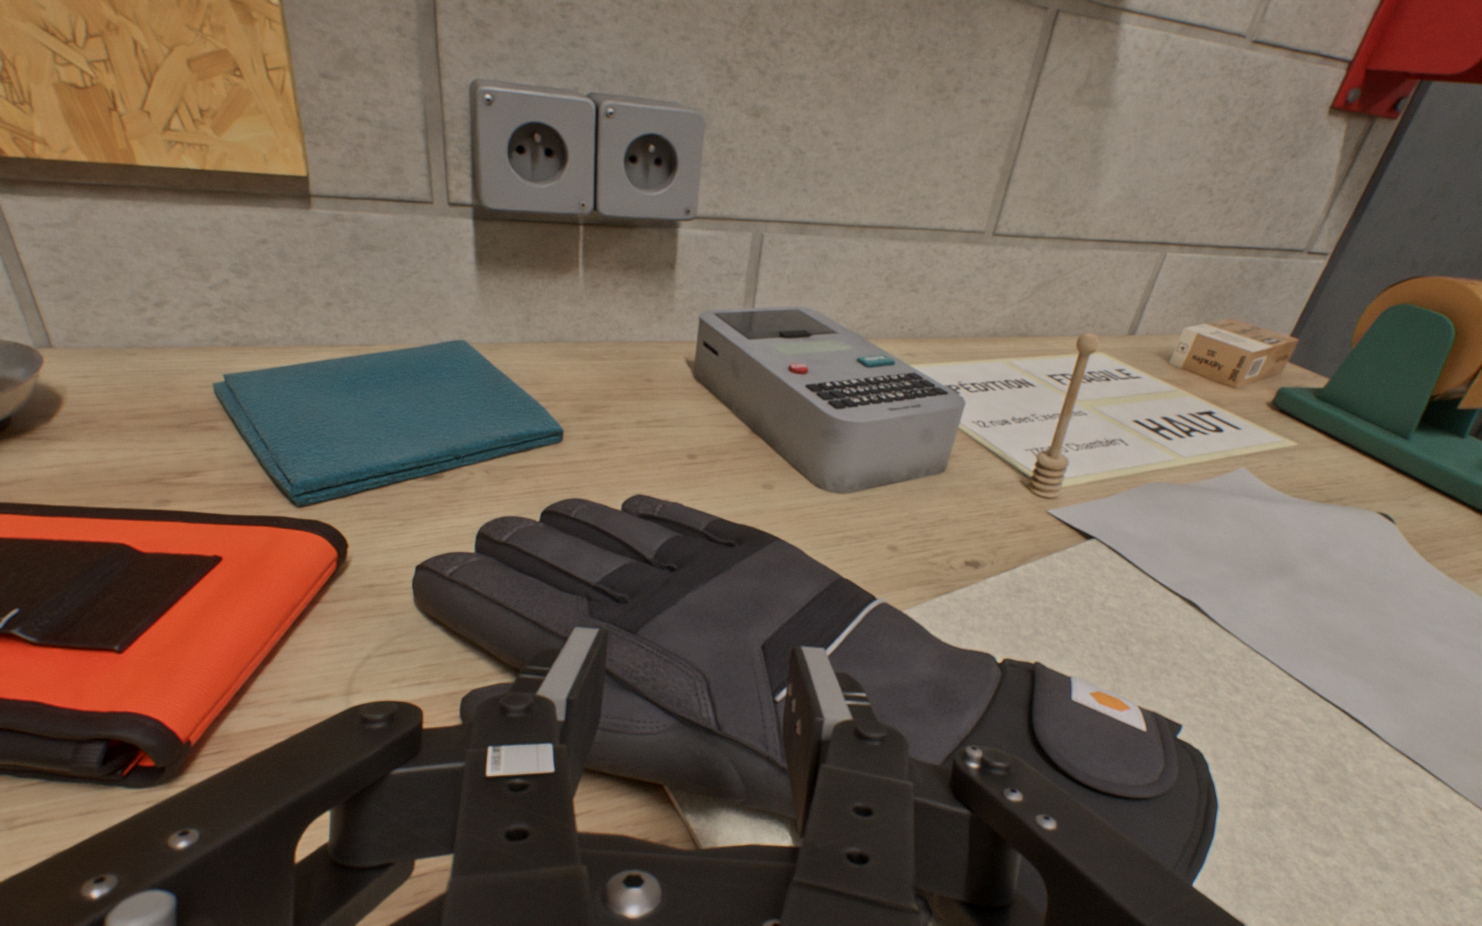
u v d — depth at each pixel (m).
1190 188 0.782
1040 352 0.751
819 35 0.561
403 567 0.335
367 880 0.100
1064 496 0.481
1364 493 0.549
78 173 0.441
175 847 0.075
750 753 0.225
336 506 0.368
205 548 0.291
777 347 0.512
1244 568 0.429
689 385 0.559
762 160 0.593
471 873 0.068
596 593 0.300
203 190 0.469
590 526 0.341
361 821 0.101
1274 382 0.767
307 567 0.296
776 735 0.226
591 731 0.145
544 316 0.590
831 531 0.408
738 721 0.229
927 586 0.375
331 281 0.520
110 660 0.238
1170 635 0.360
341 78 0.465
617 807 0.244
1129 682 0.326
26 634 0.238
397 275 0.534
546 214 0.554
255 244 0.492
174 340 0.502
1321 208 0.878
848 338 0.550
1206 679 0.335
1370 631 0.391
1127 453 0.551
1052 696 0.238
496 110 0.461
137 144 0.432
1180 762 0.222
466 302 0.562
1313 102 0.787
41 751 0.216
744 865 0.083
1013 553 0.413
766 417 0.485
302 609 0.292
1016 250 0.736
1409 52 0.745
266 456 0.381
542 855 0.072
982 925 0.104
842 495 0.444
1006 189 0.697
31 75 0.401
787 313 0.598
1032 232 0.732
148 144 0.433
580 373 0.551
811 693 0.132
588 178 0.501
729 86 0.555
